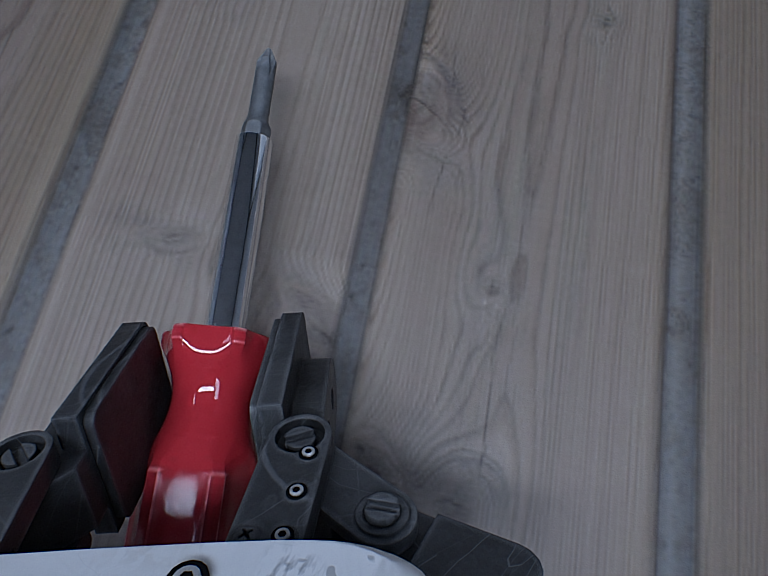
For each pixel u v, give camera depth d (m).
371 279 0.181
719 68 0.207
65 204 0.187
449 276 0.181
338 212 0.187
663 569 0.157
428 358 0.173
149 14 0.210
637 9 0.214
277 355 0.132
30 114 0.197
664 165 0.195
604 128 0.199
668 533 0.160
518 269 0.183
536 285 0.181
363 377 0.171
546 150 0.196
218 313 0.156
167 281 0.180
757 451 0.167
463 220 0.187
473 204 0.189
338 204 0.188
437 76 0.204
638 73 0.206
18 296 0.177
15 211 0.186
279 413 0.117
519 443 0.166
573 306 0.179
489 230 0.186
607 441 0.167
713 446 0.167
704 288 0.182
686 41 0.210
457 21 0.211
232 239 0.162
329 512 0.101
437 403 0.169
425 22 0.211
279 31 0.209
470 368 0.173
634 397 0.171
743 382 0.173
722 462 0.166
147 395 0.145
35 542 0.113
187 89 0.201
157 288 0.179
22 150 0.192
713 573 0.157
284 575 0.076
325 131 0.196
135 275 0.180
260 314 0.177
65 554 0.082
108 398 0.125
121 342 0.141
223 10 0.211
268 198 0.189
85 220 0.185
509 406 0.170
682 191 0.192
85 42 0.206
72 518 0.117
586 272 0.183
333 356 0.173
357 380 0.171
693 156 0.196
